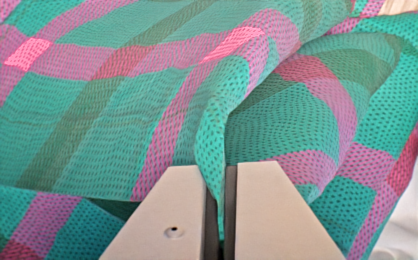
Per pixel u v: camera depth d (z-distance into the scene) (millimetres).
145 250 127
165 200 137
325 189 282
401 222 312
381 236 304
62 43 263
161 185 140
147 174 173
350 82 238
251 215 132
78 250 289
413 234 304
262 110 220
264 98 228
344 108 222
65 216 287
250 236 128
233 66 170
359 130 290
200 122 152
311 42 267
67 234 289
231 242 132
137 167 179
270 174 140
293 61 249
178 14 247
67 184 201
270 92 230
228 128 214
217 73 171
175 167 144
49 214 287
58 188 203
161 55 215
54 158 215
